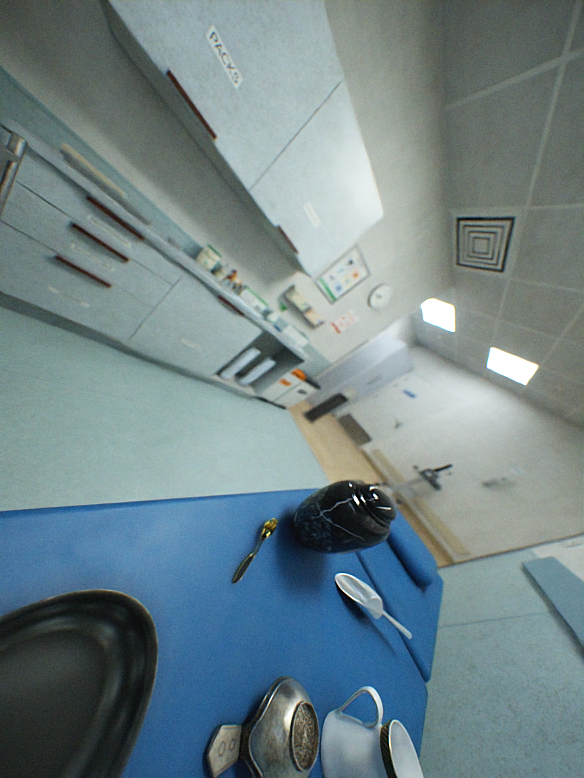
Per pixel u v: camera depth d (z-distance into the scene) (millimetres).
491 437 3060
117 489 811
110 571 268
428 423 3619
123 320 1240
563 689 475
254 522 477
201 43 720
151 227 1106
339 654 387
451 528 2893
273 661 313
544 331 1879
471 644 693
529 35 834
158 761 198
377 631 485
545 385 2459
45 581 229
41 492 663
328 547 449
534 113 975
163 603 279
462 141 1244
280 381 2359
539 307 1730
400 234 1693
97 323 1212
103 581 258
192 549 351
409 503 3289
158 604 275
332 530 438
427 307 2977
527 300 1759
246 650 301
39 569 232
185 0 659
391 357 3606
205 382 1915
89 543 274
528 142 1059
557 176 1079
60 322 1195
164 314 1282
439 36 996
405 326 3796
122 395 1166
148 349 1437
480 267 1855
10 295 1014
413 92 1114
